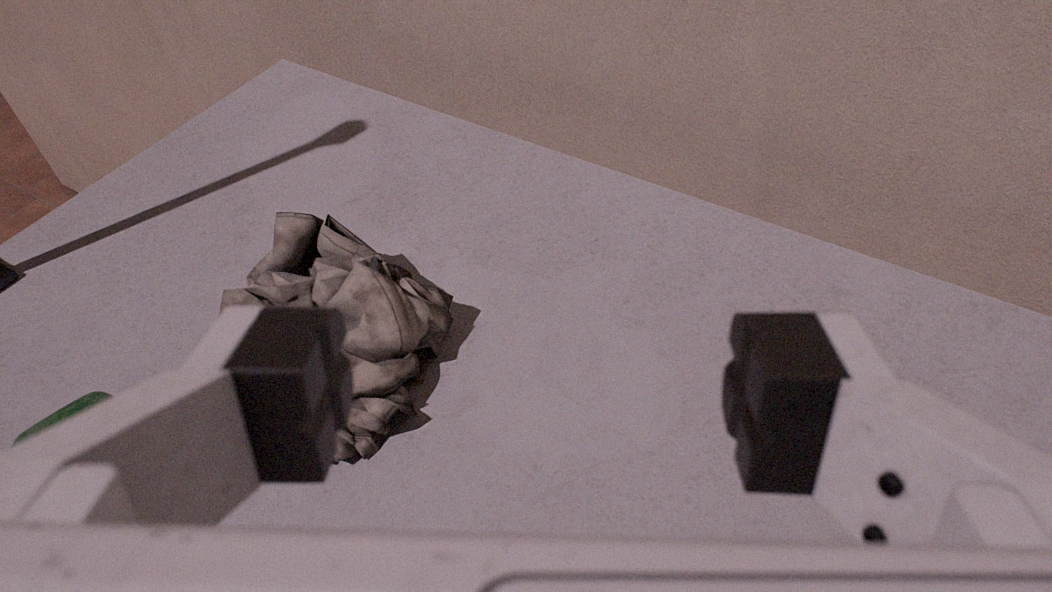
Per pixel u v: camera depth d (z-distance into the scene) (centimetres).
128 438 7.7
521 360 65.2
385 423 59.1
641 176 94.8
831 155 78.0
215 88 139.9
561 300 69.6
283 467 9.4
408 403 61.3
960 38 63.9
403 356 62.8
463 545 5.3
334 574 5.0
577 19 84.5
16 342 71.2
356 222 79.2
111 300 74.0
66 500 6.7
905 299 66.6
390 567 5.1
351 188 83.1
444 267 73.6
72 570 5.1
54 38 164.7
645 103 86.9
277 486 58.7
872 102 71.8
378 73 110.4
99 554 5.2
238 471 9.1
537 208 78.5
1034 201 69.5
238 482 9.1
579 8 83.4
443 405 62.6
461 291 71.3
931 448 7.4
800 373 8.4
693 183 90.8
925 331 64.0
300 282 65.7
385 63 108.0
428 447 60.0
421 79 105.9
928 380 60.7
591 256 73.1
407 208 80.1
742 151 83.8
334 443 9.9
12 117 259.1
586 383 63.0
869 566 5.0
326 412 9.6
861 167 77.0
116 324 71.8
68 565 5.1
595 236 75.0
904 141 72.6
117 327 71.5
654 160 91.8
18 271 78.0
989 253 75.3
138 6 135.9
